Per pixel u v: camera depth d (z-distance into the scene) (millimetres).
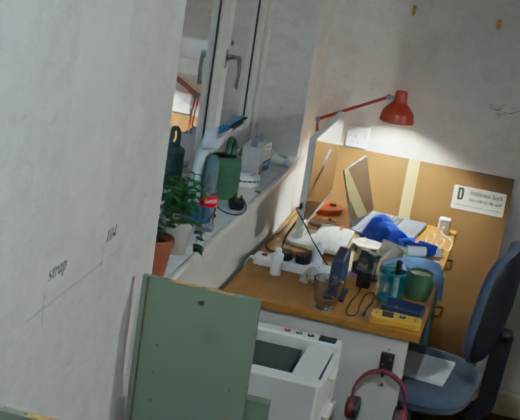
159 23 2622
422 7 4626
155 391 2876
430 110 4712
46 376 2386
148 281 2820
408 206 4799
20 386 2260
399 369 3609
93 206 2450
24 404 2300
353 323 3588
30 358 2281
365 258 3946
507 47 4586
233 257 3839
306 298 3710
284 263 3920
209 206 3488
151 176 2797
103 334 2689
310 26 4439
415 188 4784
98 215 2491
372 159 4806
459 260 4783
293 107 4526
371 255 3920
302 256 3913
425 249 4263
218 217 3675
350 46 4728
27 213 2121
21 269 2147
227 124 3461
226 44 3877
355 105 4778
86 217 2423
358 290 3850
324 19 4535
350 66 4746
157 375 2864
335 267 3674
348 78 4759
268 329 3536
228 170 3835
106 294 2651
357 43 4718
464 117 4687
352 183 4482
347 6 4694
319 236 4233
